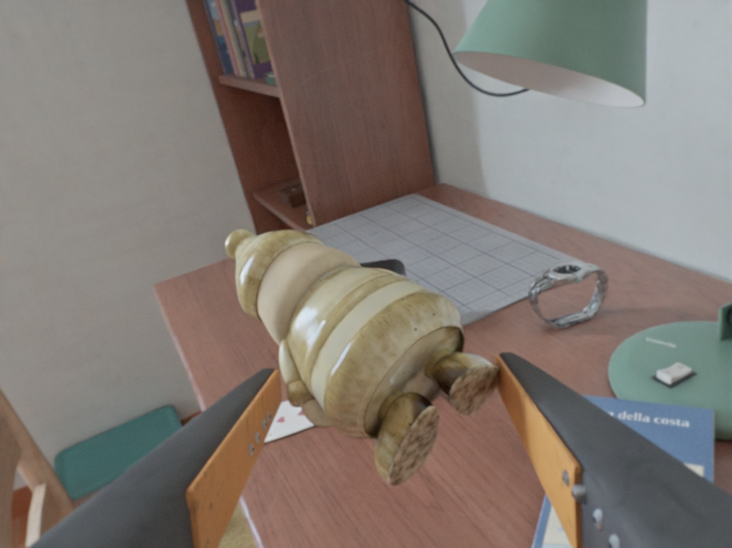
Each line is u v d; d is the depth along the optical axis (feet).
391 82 3.659
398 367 0.495
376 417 0.515
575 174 2.863
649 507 0.271
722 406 1.594
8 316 5.122
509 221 3.119
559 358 2.031
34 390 5.392
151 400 5.874
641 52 1.125
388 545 1.502
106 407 5.710
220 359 2.449
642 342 1.889
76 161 4.981
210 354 2.500
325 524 1.598
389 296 0.504
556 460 0.359
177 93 5.143
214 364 2.424
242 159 5.287
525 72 1.404
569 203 2.972
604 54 1.067
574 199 2.930
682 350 1.813
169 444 0.393
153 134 5.161
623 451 0.331
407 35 3.612
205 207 5.529
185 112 5.214
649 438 1.555
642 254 2.549
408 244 3.080
